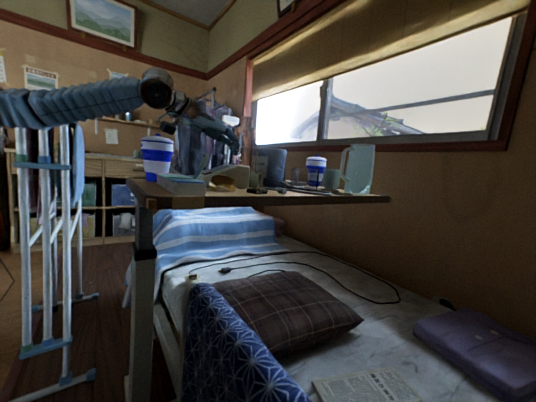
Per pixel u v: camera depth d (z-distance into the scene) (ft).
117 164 6.950
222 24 8.447
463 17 2.971
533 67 2.438
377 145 3.682
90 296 4.418
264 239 4.414
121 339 3.549
